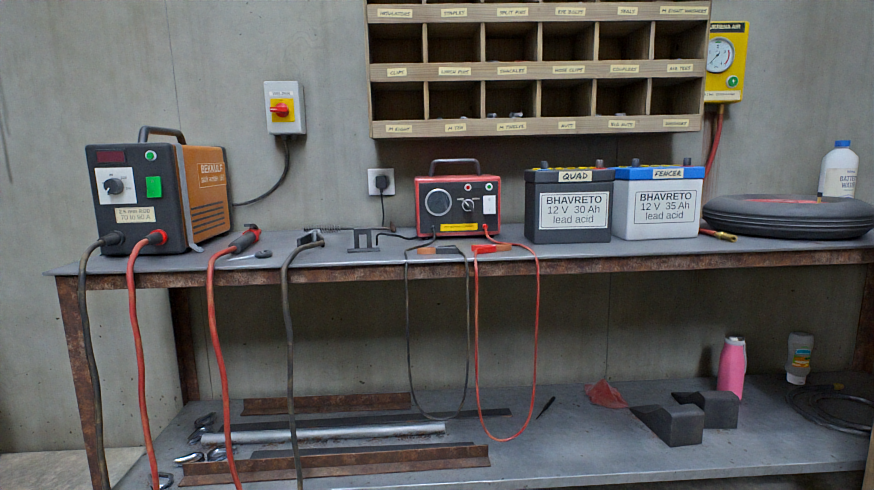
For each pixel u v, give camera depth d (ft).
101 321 5.100
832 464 3.980
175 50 4.630
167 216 3.668
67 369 5.181
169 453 4.303
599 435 4.424
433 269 3.469
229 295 5.119
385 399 5.051
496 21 4.110
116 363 5.197
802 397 5.014
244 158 4.856
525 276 5.250
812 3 4.857
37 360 5.145
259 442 4.399
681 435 4.200
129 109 4.711
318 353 5.296
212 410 5.032
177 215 3.684
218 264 3.405
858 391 5.111
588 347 5.451
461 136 4.307
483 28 4.142
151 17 4.564
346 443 4.392
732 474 3.948
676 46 4.712
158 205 3.649
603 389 5.062
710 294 5.405
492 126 4.276
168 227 3.684
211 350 5.225
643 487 4.557
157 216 3.664
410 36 4.534
